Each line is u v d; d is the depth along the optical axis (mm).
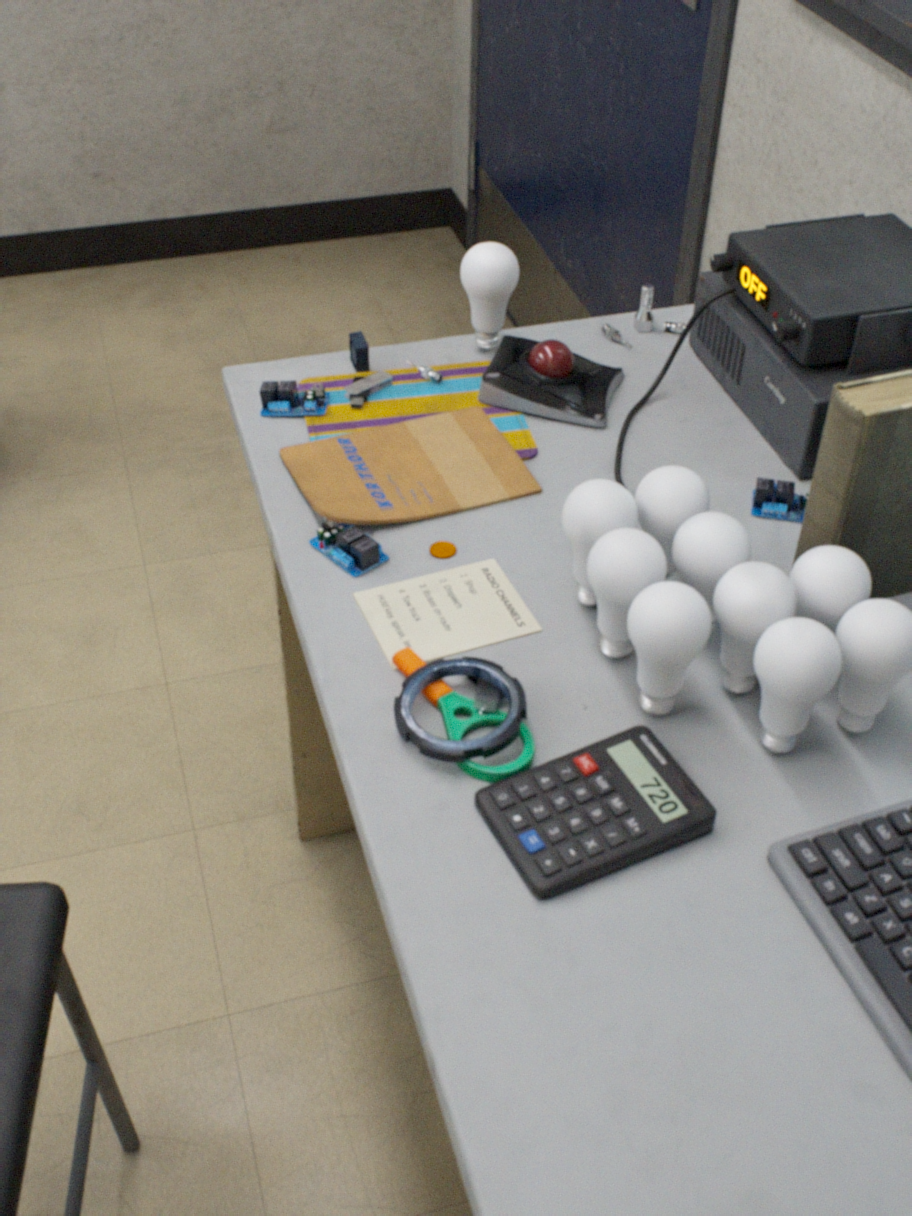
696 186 1973
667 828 931
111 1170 1521
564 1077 808
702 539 1019
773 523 1224
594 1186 758
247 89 2996
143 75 2915
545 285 2701
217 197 3134
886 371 1253
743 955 874
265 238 3227
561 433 1329
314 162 3146
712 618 1070
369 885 1825
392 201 3259
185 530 2407
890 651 941
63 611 2237
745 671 1023
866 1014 843
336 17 2951
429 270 3168
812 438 1239
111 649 2169
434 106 3141
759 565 989
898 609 954
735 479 1275
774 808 969
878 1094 802
